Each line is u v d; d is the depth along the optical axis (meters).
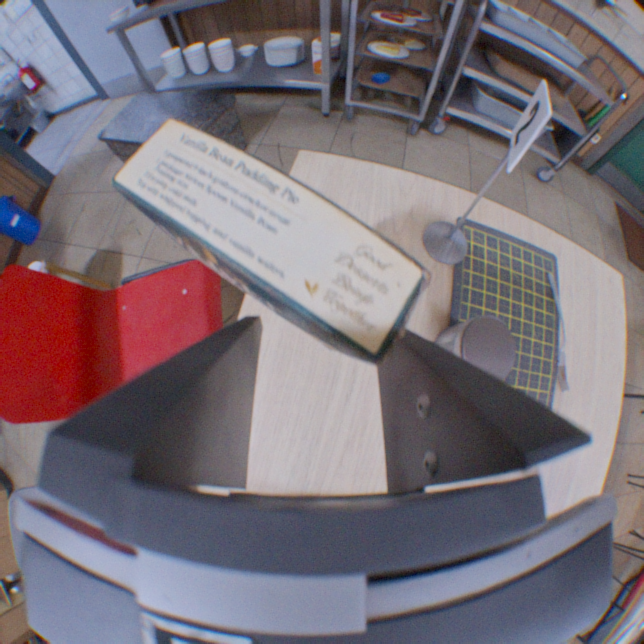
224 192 0.070
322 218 0.073
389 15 0.645
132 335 0.647
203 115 0.913
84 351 0.555
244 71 1.108
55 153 1.436
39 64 0.788
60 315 0.493
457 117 1.313
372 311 0.074
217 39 1.125
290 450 0.320
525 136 0.135
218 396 0.061
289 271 0.071
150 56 1.117
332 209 0.074
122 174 0.066
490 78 0.760
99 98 1.544
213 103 0.928
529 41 0.498
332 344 0.087
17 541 0.223
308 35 1.091
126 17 0.542
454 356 0.071
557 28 0.438
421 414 0.064
